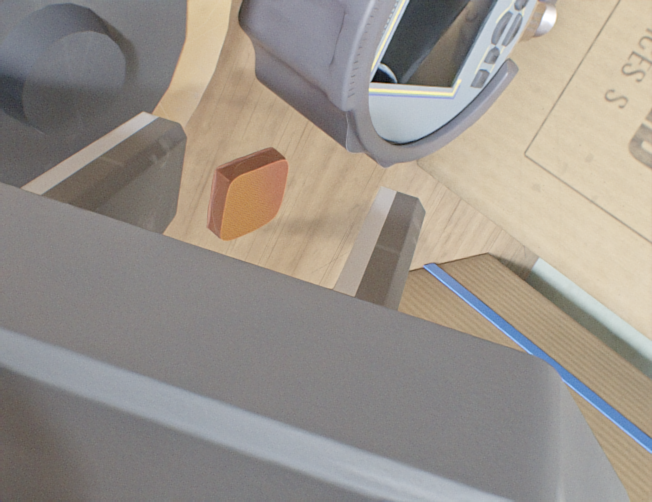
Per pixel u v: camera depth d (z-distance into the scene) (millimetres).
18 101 171
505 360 90
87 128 199
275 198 363
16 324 78
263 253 402
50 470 69
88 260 88
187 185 333
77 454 71
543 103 410
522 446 79
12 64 168
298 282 93
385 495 74
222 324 85
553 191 410
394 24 277
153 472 71
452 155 440
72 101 178
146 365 77
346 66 266
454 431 79
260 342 84
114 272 88
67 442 72
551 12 391
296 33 281
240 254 389
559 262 410
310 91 297
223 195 339
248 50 311
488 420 81
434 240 535
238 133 335
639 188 387
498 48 333
